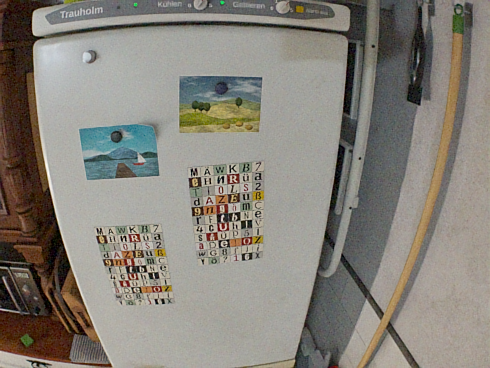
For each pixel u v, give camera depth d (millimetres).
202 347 804
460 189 560
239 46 527
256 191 637
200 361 832
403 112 754
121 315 712
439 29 567
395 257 800
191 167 595
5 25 644
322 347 1248
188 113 557
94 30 525
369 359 860
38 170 954
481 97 480
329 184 663
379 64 840
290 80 565
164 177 595
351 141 1052
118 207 601
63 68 483
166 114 551
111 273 658
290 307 791
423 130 680
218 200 630
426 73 643
